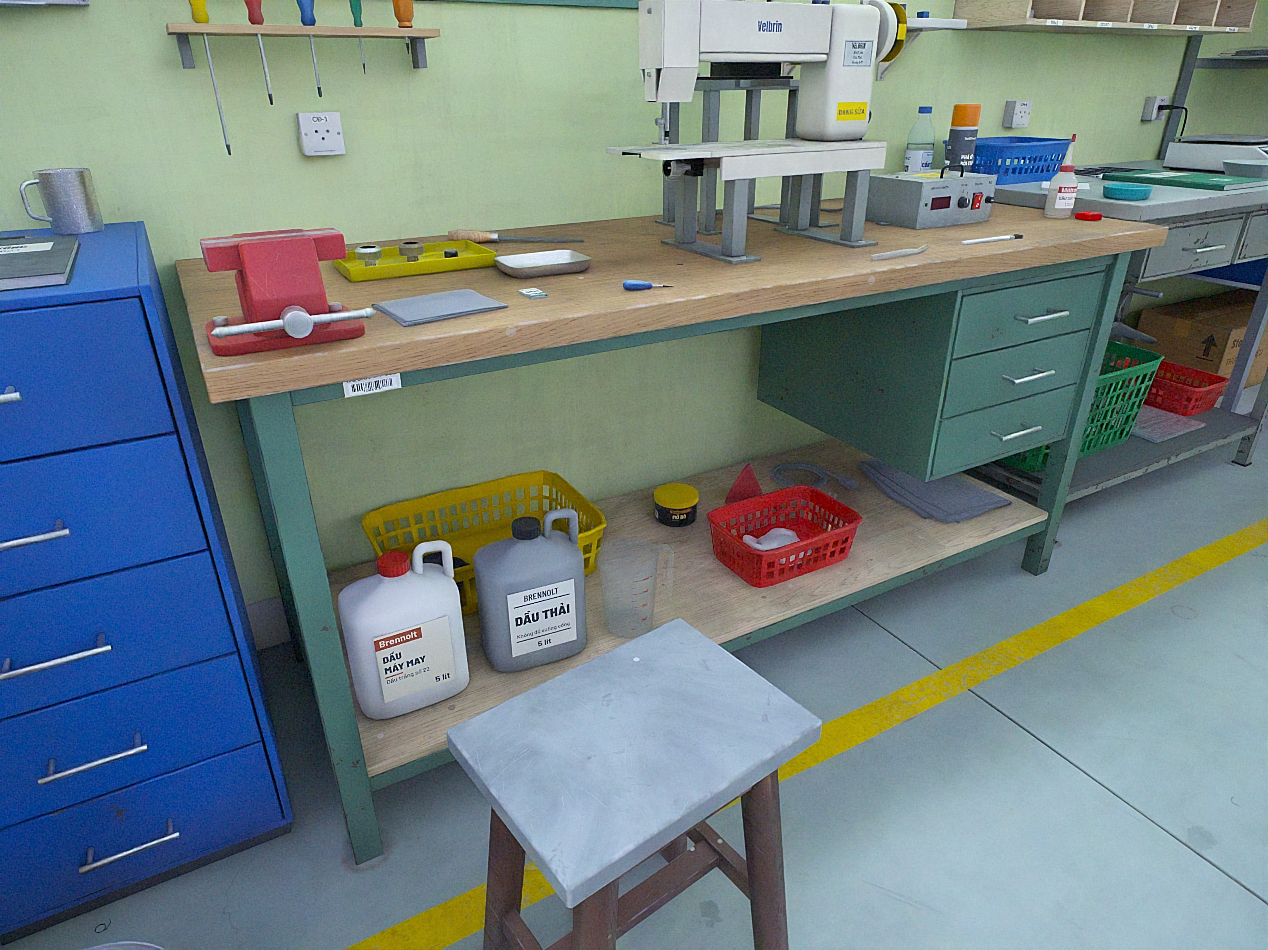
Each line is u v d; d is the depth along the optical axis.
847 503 1.985
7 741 1.029
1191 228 1.902
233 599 1.106
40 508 0.946
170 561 1.043
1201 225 1.918
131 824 1.157
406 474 1.789
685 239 1.471
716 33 1.245
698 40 1.235
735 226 1.334
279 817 1.278
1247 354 2.580
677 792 0.843
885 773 1.441
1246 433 2.491
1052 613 1.869
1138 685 1.645
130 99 1.299
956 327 1.516
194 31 1.219
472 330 0.989
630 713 0.949
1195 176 2.060
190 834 1.211
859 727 1.544
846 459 2.215
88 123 1.284
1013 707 1.590
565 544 1.408
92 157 1.303
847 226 1.469
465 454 1.842
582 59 1.629
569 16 1.585
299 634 1.559
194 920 1.198
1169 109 2.516
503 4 1.517
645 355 1.981
